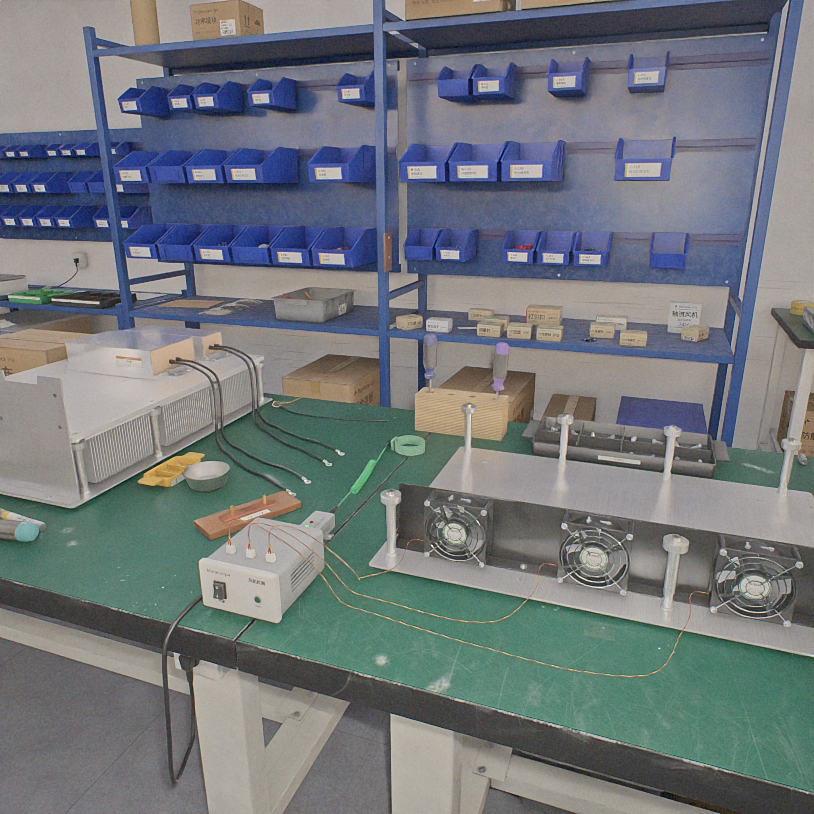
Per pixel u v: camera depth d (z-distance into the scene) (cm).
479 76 269.4
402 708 74.7
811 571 81.7
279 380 406.3
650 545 88.0
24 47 399.4
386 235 287.3
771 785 61.5
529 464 129.4
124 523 109.3
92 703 178.6
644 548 88.5
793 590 80.3
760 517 108.4
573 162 278.3
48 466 115.5
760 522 106.8
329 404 168.6
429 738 97.6
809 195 282.8
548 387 348.1
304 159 319.9
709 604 83.9
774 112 226.6
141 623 86.2
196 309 356.0
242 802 117.6
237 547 87.6
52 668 191.6
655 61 256.1
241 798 117.3
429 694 72.7
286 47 307.3
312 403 169.4
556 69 267.4
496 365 141.3
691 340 278.8
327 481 124.6
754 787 62.2
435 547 95.4
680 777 64.7
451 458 132.4
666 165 236.9
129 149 387.8
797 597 83.3
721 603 83.0
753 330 305.9
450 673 75.4
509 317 331.2
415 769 100.4
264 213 336.0
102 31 377.8
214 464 125.3
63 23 385.1
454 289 350.2
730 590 85.3
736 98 251.7
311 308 318.3
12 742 166.1
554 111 275.1
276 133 320.9
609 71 263.6
